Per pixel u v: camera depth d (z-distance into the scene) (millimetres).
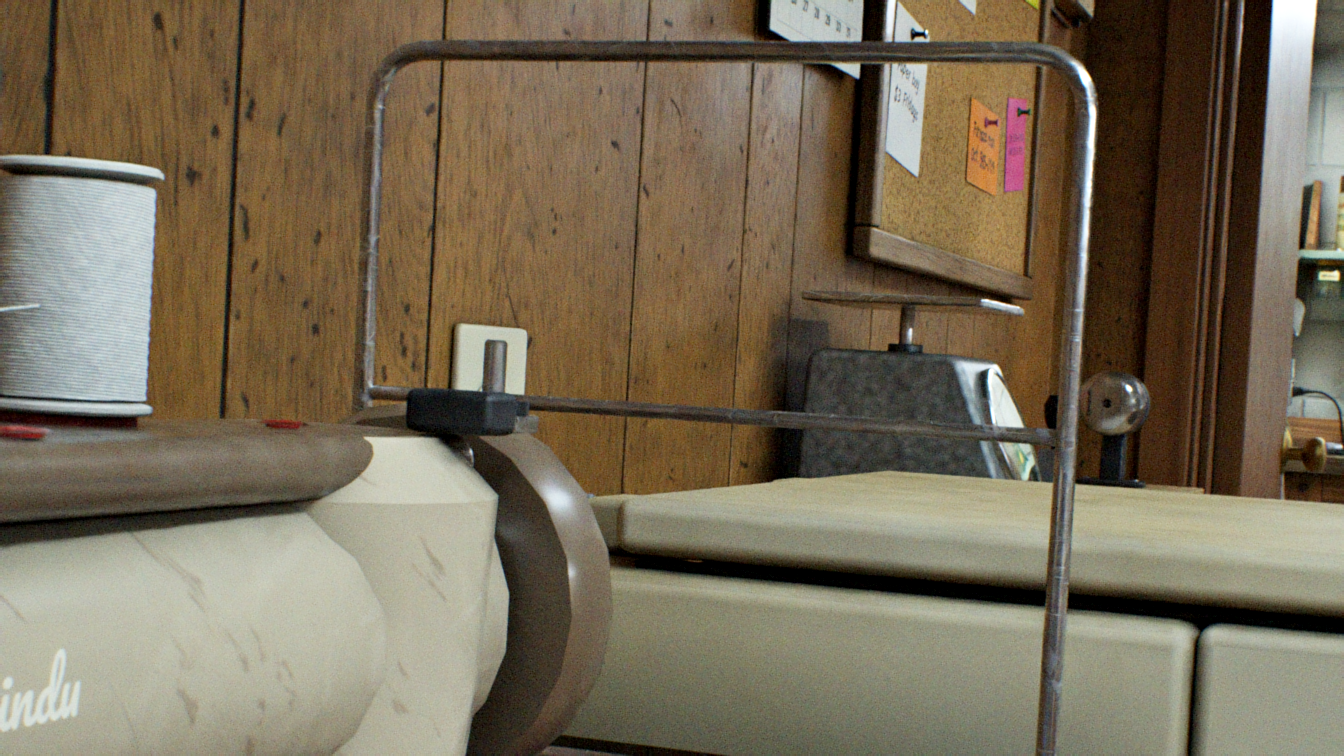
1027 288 2003
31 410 364
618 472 1102
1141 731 694
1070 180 2296
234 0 732
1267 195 2494
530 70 965
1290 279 3055
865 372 1314
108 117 669
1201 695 688
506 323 960
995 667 710
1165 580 698
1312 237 5300
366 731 402
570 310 1028
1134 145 2320
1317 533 786
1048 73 2136
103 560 331
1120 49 2323
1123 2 2321
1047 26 2008
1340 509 984
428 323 891
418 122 866
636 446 1124
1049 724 544
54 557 321
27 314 365
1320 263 5280
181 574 346
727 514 751
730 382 1263
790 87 1334
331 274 808
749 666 740
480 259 930
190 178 715
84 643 318
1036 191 2012
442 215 892
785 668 735
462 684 423
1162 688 691
